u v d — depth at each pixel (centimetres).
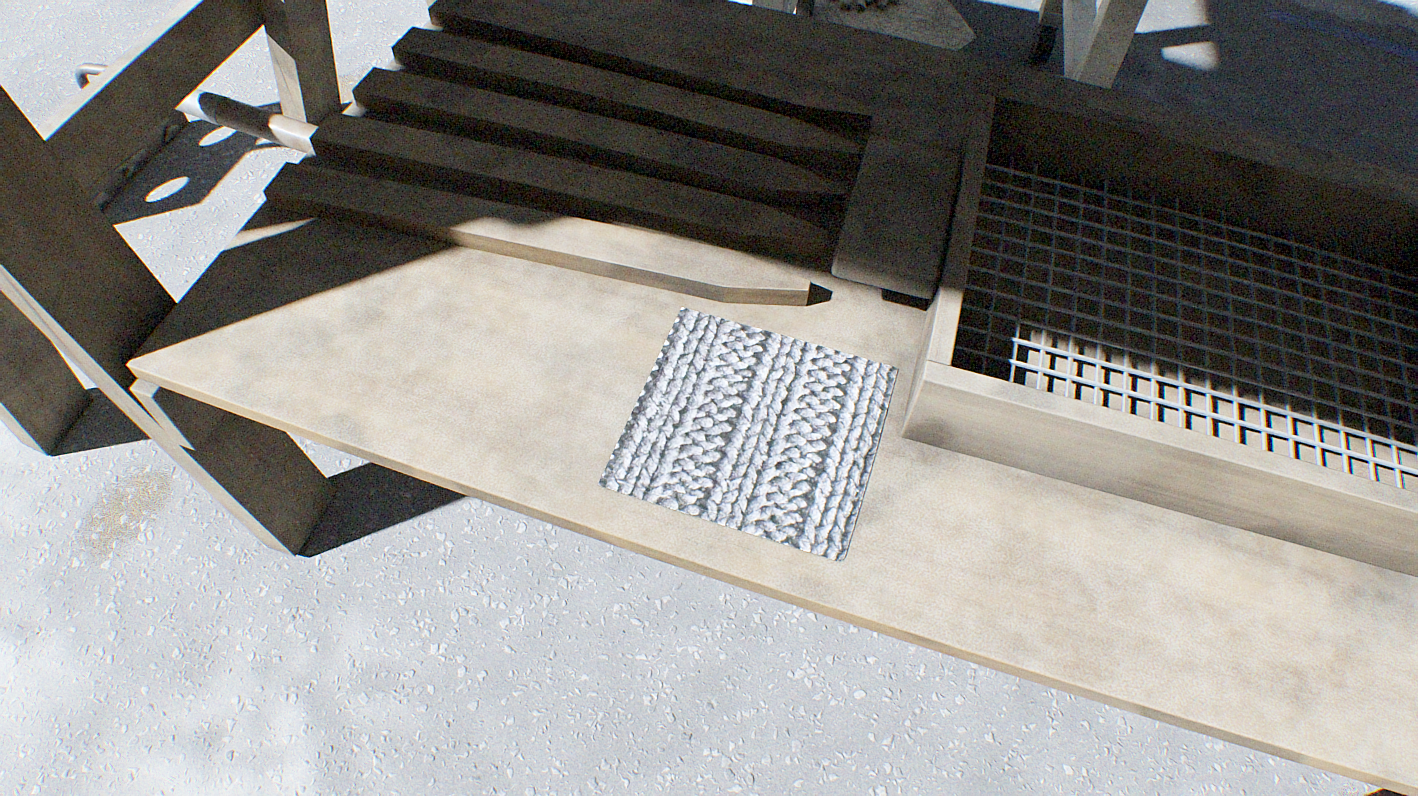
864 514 57.5
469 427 61.1
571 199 71.7
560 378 63.4
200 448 73.5
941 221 63.5
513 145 77.4
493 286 68.2
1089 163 73.1
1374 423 61.6
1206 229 72.6
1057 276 69.3
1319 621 53.1
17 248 55.9
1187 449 52.3
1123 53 90.9
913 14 140.9
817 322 66.4
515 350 64.8
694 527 57.0
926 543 56.4
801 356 64.5
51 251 58.2
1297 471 51.3
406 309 66.9
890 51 85.7
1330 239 70.4
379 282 68.4
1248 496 53.8
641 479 58.8
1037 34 131.7
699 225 69.6
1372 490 50.5
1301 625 53.0
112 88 87.1
